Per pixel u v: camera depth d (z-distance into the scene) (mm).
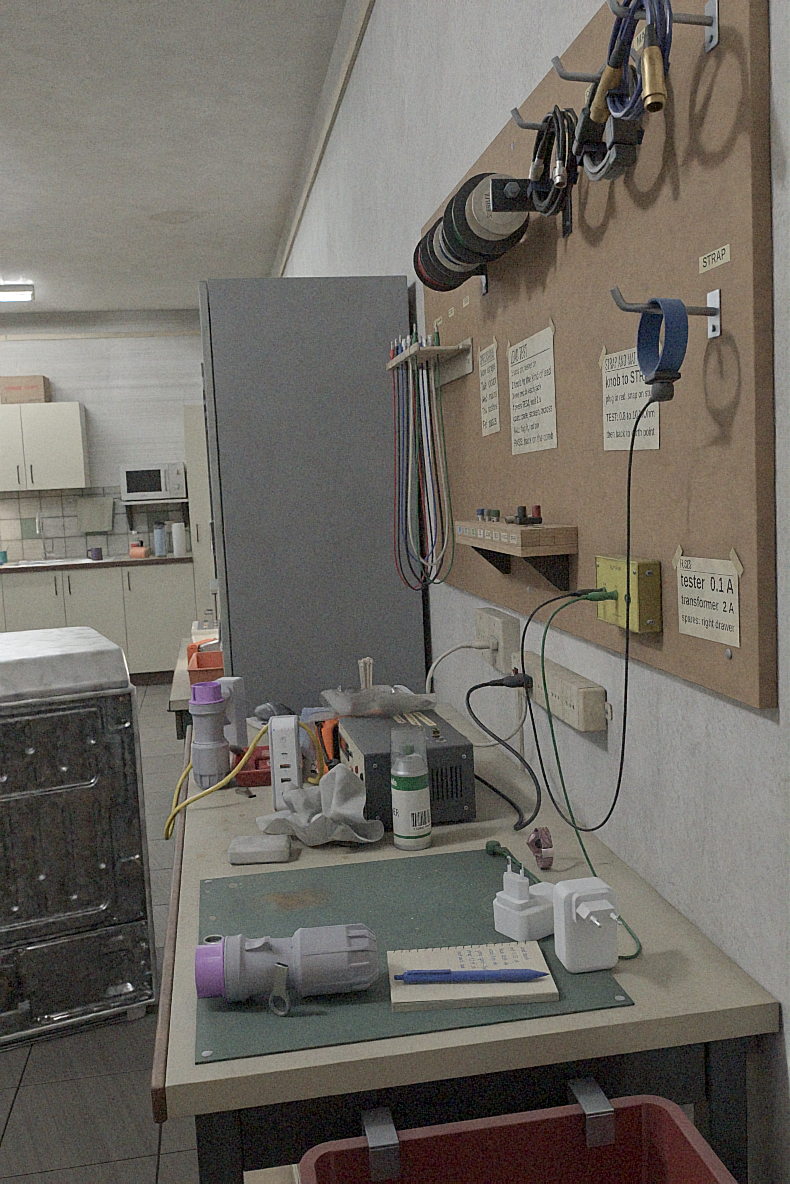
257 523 2245
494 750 1801
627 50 920
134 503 7524
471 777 1424
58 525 7798
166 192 4744
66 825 2640
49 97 3545
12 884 2596
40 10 2907
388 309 2250
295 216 4831
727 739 989
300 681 2292
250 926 1124
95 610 7324
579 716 1296
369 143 2729
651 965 997
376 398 2263
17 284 6627
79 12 2931
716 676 964
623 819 1266
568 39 1277
